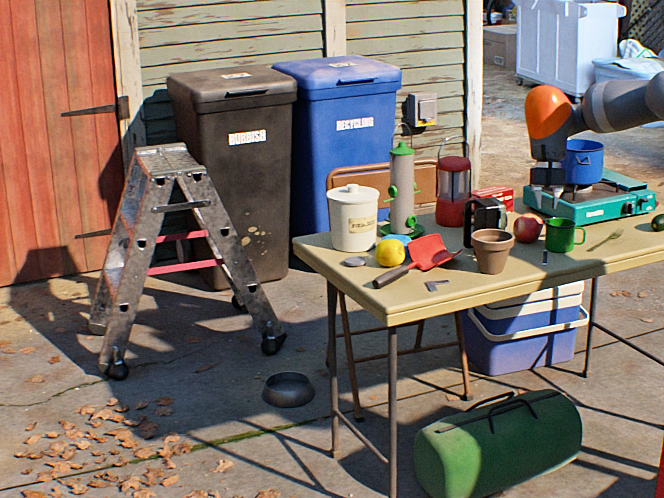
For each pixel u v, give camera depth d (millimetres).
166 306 4176
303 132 4265
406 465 2938
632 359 3546
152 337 3882
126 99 4365
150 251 3449
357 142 4293
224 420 3236
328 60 4398
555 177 2571
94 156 4412
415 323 3589
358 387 3434
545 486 2789
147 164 3553
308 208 4406
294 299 4217
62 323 4032
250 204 4192
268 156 4141
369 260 2623
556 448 2751
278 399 3307
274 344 3676
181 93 4043
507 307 3382
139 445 3088
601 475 2824
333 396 2918
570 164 2852
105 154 4431
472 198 2925
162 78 4431
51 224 4427
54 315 4115
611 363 3524
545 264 2541
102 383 3505
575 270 2542
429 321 3952
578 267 2543
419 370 3542
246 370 3586
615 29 7794
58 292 4367
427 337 3808
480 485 2652
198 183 3428
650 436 3017
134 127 4425
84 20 4197
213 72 4190
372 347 3740
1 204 4298
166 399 3366
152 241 3439
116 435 3130
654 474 2807
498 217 2573
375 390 3409
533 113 2552
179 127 4267
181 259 4544
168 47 4403
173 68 4443
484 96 8380
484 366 3477
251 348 3764
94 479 2896
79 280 4504
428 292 2397
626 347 3645
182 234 3880
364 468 2931
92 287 4415
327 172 4288
